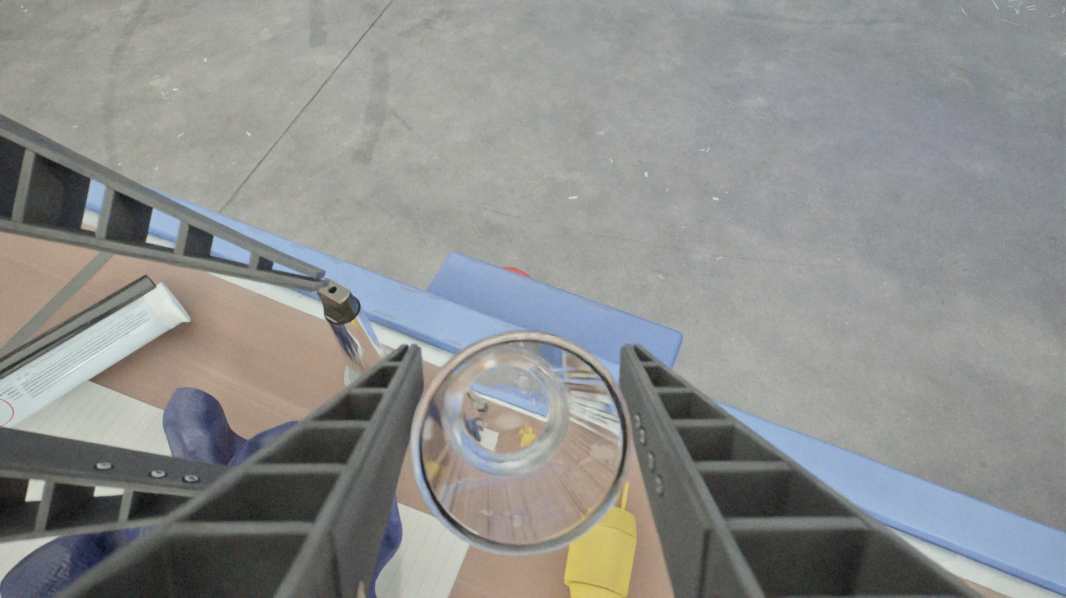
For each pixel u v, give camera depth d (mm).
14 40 1936
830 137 1719
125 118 1743
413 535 372
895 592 82
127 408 415
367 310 454
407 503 382
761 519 86
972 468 1208
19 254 485
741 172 1643
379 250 1492
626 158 1669
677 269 1467
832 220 1554
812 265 1476
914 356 1343
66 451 146
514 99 1798
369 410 130
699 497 92
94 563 327
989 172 1649
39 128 1718
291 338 446
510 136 1713
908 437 1242
